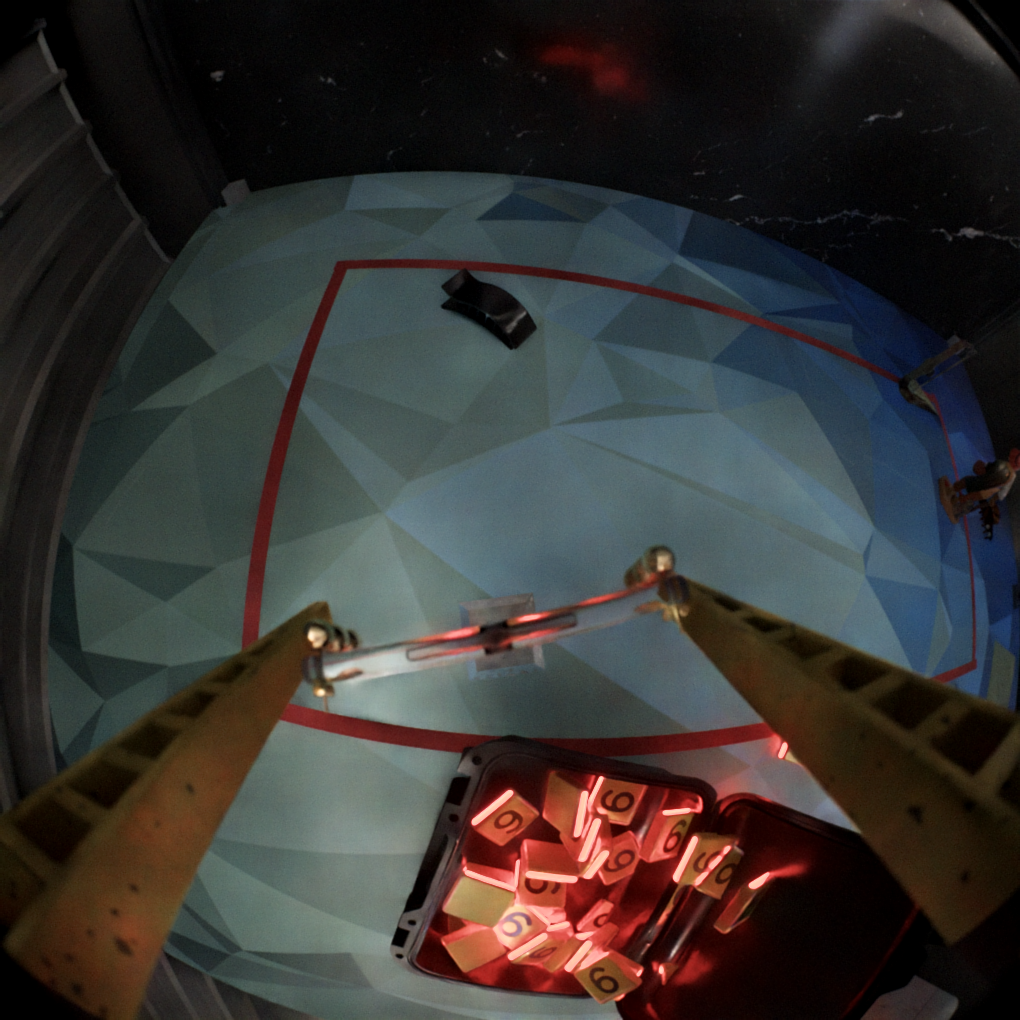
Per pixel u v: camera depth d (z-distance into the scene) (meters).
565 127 0.426
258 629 0.311
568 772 0.300
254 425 0.364
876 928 0.074
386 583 0.336
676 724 0.322
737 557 0.372
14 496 0.296
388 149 0.460
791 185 0.430
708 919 0.186
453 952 0.184
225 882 0.220
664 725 0.321
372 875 0.254
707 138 0.398
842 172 0.361
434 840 0.263
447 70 0.329
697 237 0.518
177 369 0.375
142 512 0.324
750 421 0.420
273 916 0.216
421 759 0.296
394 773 0.290
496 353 0.410
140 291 0.546
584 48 0.288
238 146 0.382
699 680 0.335
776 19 0.160
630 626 0.345
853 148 0.307
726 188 0.481
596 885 0.264
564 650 0.334
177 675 0.285
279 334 0.398
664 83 0.323
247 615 0.313
